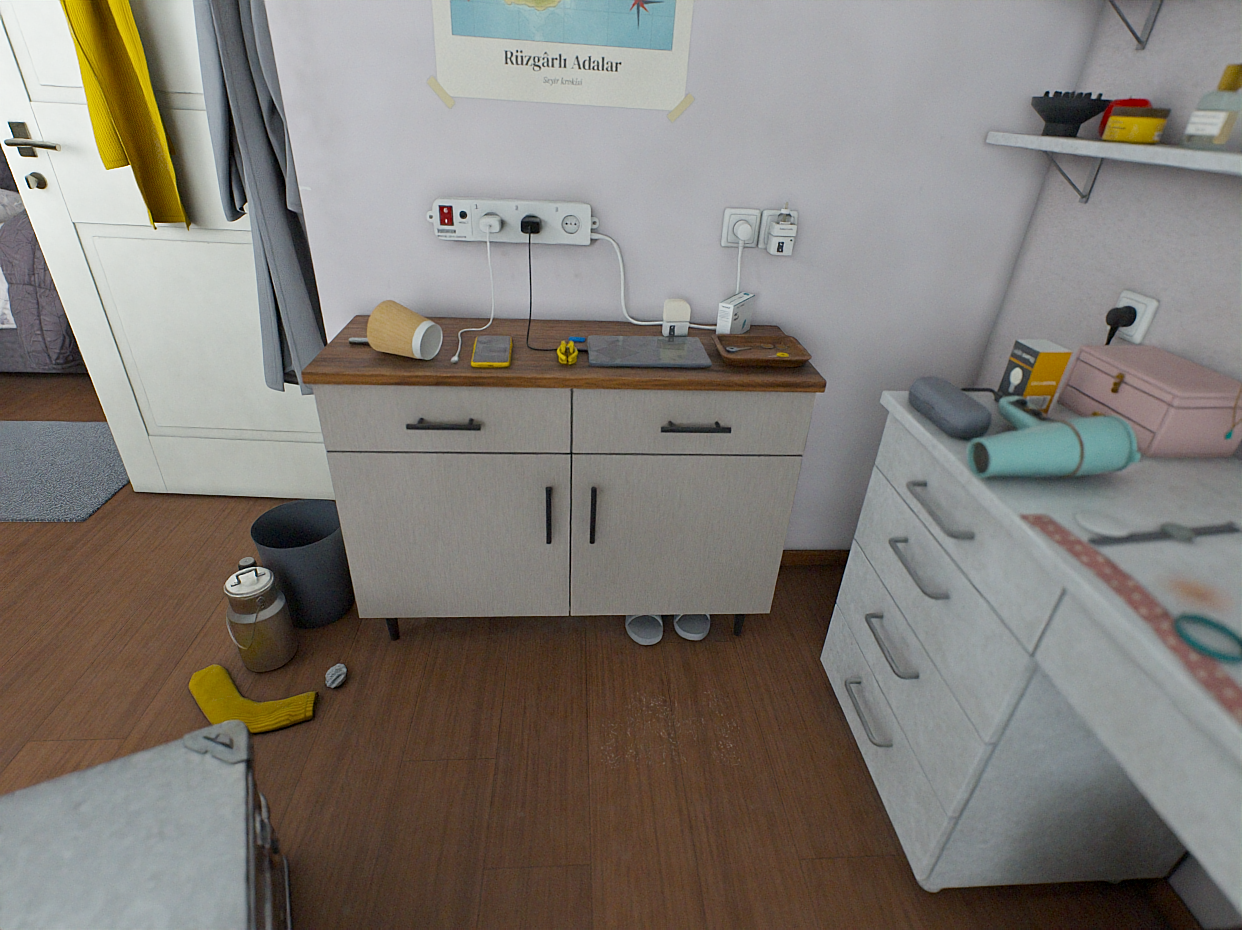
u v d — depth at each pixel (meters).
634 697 1.498
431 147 1.340
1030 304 1.492
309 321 1.667
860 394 1.691
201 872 0.806
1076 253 1.357
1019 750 0.918
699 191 1.417
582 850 1.190
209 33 1.371
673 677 1.555
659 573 1.487
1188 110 1.114
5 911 0.759
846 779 1.340
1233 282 1.036
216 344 1.868
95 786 0.895
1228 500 0.893
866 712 1.273
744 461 1.352
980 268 1.545
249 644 1.459
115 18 1.411
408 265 1.454
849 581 1.355
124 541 1.905
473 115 1.317
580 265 1.479
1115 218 1.261
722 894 1.135
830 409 1.707
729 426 1.309
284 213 1.570
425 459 1.301
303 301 1.643
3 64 1.526
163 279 1.776
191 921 0.759
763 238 1.465
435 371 1.214
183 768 0.925
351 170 1.352
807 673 1.585
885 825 1.258
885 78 1.333
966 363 1.667
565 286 1.501
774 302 1.553
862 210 1.460
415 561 1.425
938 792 1.025
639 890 1.135
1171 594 0.709
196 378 1.921
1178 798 0.624
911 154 1.408
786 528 1.447
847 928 1.098
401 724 1.406
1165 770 0.637
